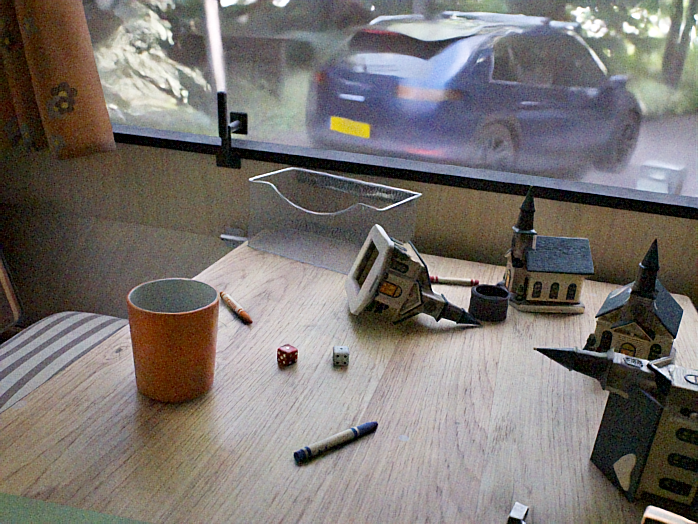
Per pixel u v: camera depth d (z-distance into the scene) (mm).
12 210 1260
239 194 1112
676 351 734
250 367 654
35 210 1248
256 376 639
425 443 556
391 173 1018
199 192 1132
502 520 474
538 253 831
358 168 1030
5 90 1043
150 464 505
